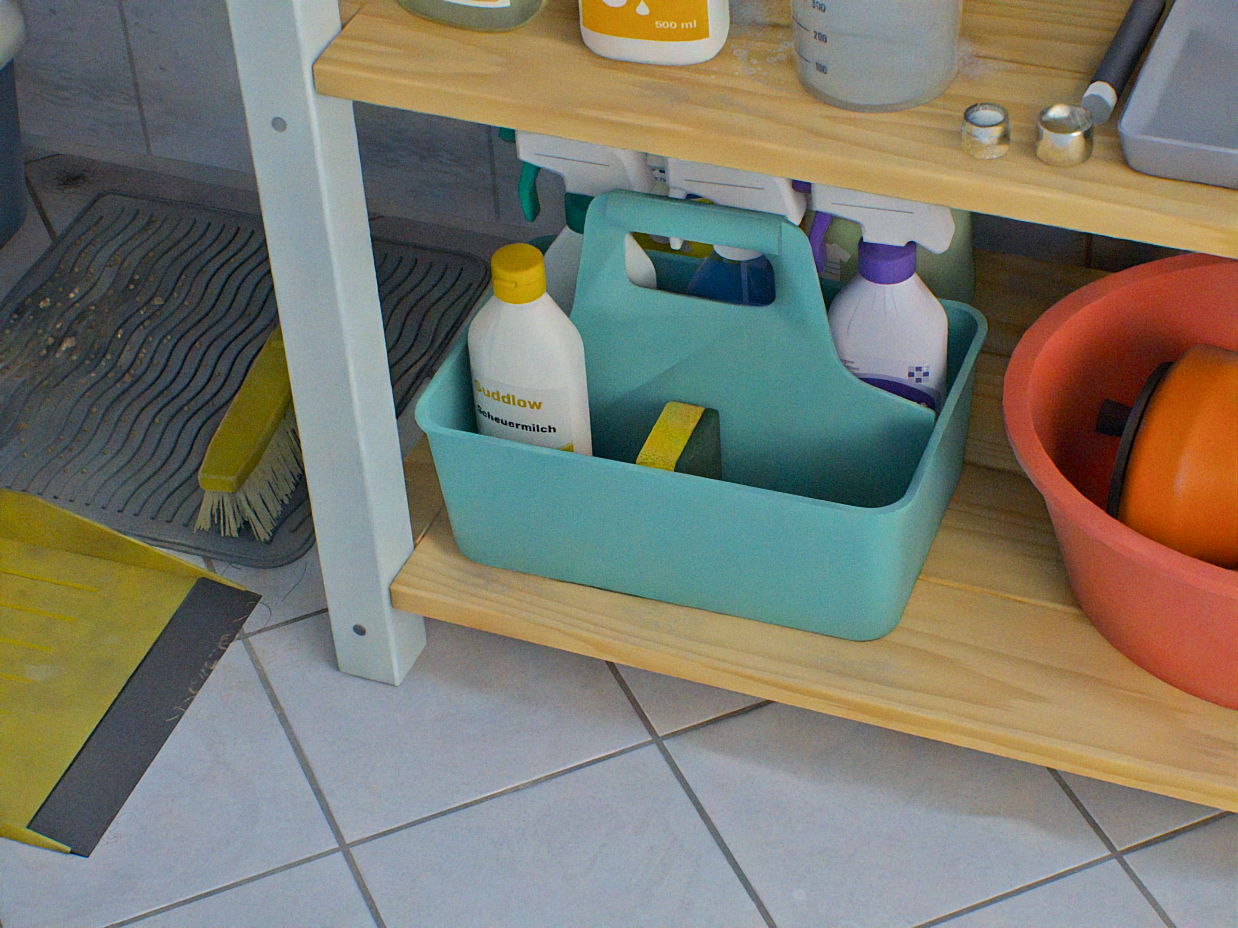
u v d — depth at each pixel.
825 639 1.699
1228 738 1.619
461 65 1.504
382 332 1.673
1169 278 1.742
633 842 1.699
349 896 1.679
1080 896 1.648
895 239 1.655
